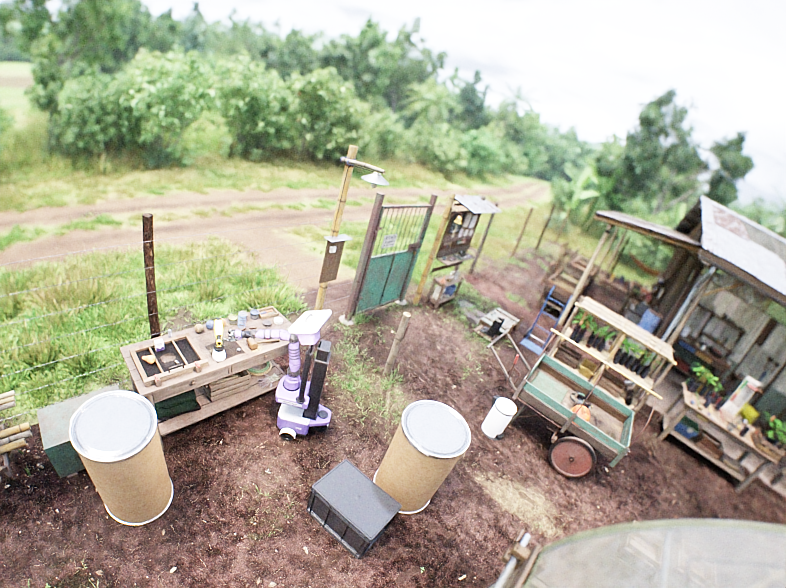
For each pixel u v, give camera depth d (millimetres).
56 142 7226
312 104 12916
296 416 3178
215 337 3004
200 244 6203
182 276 4873
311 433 3342
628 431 3412
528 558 1424
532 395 3750
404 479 2615
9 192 5816
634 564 2458
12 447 1788
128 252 5245
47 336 3008
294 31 44074
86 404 1883
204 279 5083
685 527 973
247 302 4997
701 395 4325
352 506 2360
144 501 1976
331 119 14325
